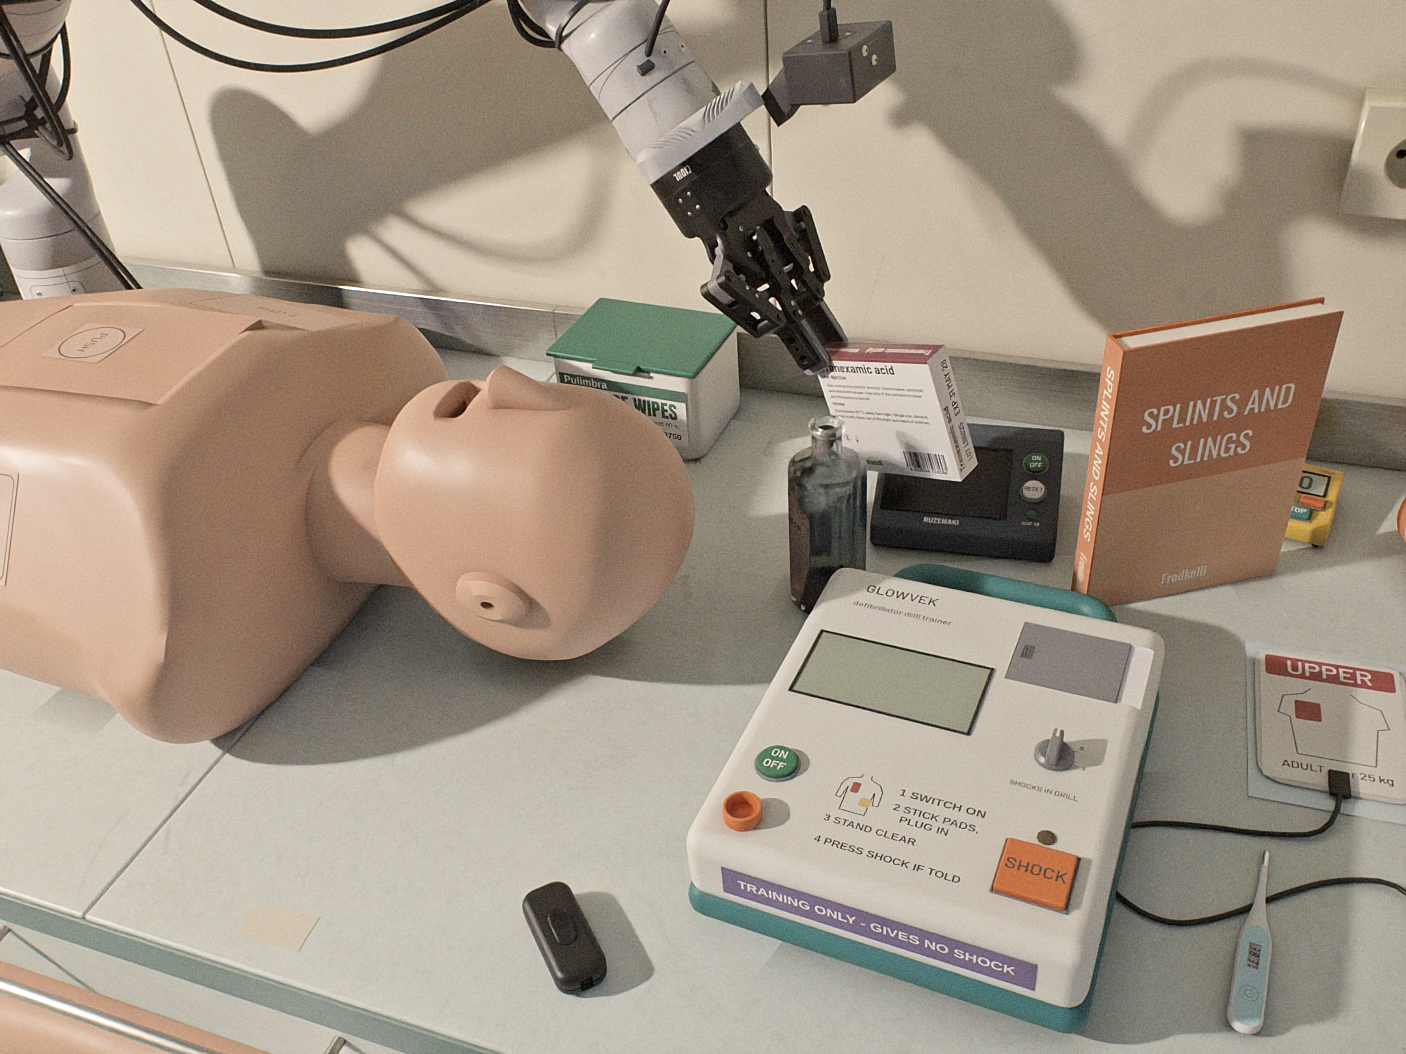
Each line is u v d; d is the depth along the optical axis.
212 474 0.825
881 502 0.991
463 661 0.926
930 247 1.076
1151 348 0.795
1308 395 0.846
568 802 0.812
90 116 1.316
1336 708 0.826
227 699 0.836
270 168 1.273
